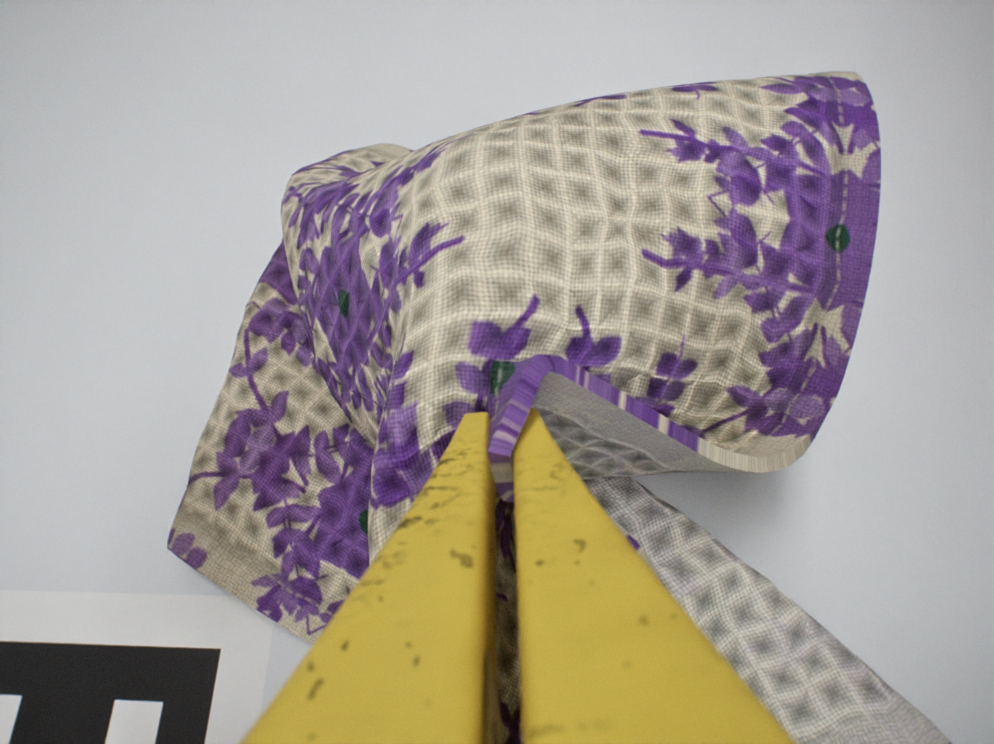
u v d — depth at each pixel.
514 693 0.122
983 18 0.216
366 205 0.139
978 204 0.189
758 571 0.156
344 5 0.250
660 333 0.120
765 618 0.138
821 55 0.217
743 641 0.138
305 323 0.165
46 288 0.211
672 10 0.232
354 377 0.151
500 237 0.112
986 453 0.162
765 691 0.135
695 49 0.223
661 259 0.119
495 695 0.066
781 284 0.128
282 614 0.156
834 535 0.158
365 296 0.137
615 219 0.117
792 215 0.128
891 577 0.153
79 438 0.189
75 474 0.184
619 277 0.116
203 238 0.213
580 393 0.105
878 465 0.163
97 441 0.188
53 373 0.198
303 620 0.156
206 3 0.258
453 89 0.227
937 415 0.167
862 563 0.155
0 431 0.192
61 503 0.181
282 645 0.161
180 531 0.160
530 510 0.077
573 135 0.124
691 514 0.163
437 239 0.116
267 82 0.238
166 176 0.225
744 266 0.125
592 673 0.056
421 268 0.116
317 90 0.234
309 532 0.163
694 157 0.126
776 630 0.138
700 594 0.142
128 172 0.227
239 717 0.155
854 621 0.150
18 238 0.220
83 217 0.221
